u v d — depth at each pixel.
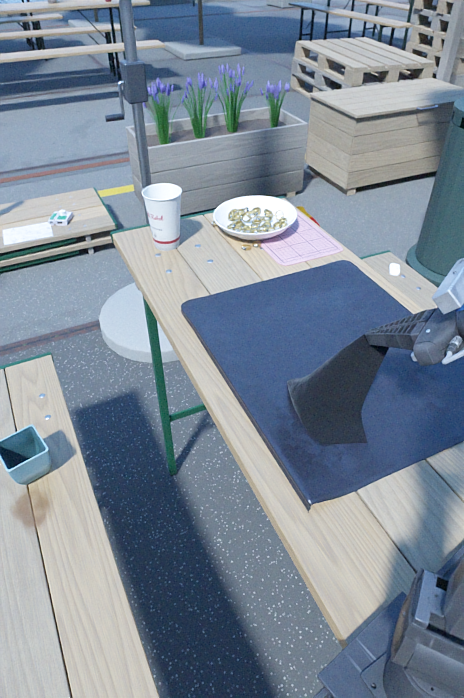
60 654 0.801
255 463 0.725
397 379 0.853
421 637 0.374
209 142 2.724
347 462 0.725
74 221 2.608
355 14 6.068
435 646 0.372
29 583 0.887
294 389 0.799
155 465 1.637
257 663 1.201
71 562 0.916
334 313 0.992
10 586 0.882
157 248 1.186
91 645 0.811
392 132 3.027
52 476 1.057
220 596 1.322
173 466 1.577
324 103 3.090
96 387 1.906
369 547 0.629
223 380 0.854
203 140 2.702
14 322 2.208
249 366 0.877
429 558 0.617
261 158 2.922
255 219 1.244
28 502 1.009
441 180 2.214
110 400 1.855
